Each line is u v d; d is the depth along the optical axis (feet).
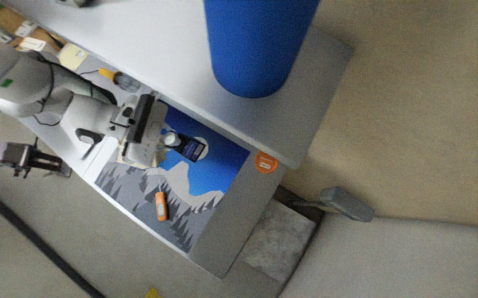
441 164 1.304
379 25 0.805
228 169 2.814
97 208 5.435
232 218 2.678
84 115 1.484
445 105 0.920
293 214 5.302
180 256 5.230
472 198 1.394
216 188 2.752
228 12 0.484
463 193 1.408
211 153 2.858
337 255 3.822
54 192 5.481
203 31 1.001
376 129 1.489
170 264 5.170
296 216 5.291
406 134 1.310
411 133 1.267
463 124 0.941
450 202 1.619
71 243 5.159
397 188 2.058
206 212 2.678
